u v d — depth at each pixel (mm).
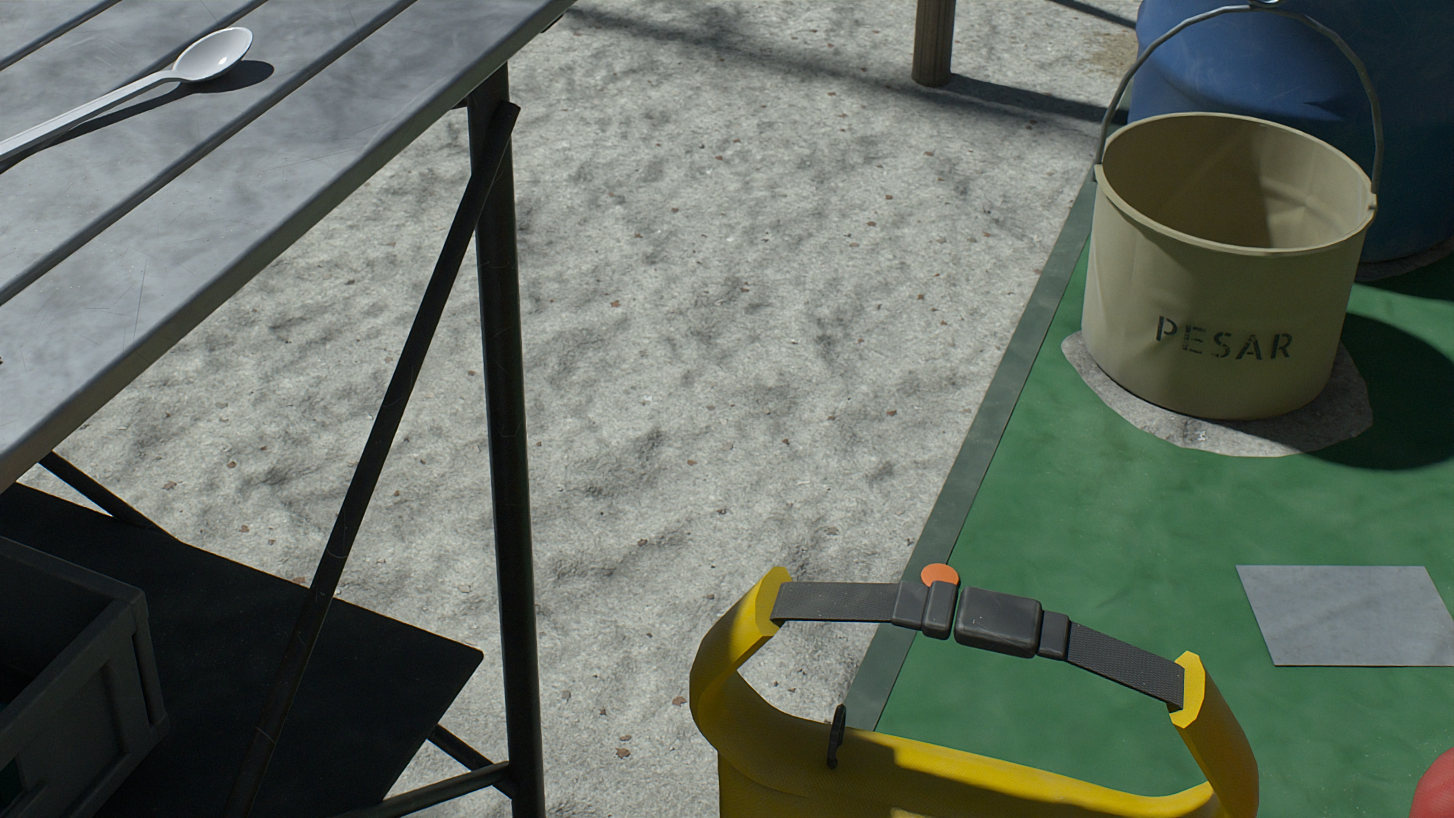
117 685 920
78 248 615
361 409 1652
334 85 715
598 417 1641
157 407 1655
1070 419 1634
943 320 1778
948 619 706
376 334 1758
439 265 837
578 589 1442
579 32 2373
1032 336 1749
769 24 2394
